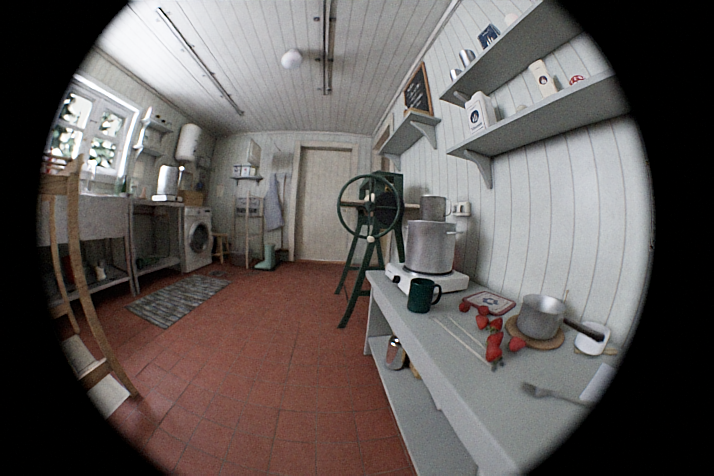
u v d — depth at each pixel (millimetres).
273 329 1048
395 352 598
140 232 1279
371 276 862
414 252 686
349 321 1259
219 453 156
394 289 692
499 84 452
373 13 710
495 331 308
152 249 1486
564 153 260
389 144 1547
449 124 920
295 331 1067
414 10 614
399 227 1169
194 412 275
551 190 337
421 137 1311
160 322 698
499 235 595
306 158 3109
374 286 767
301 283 2009
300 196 3127
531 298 314
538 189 394
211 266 2129
